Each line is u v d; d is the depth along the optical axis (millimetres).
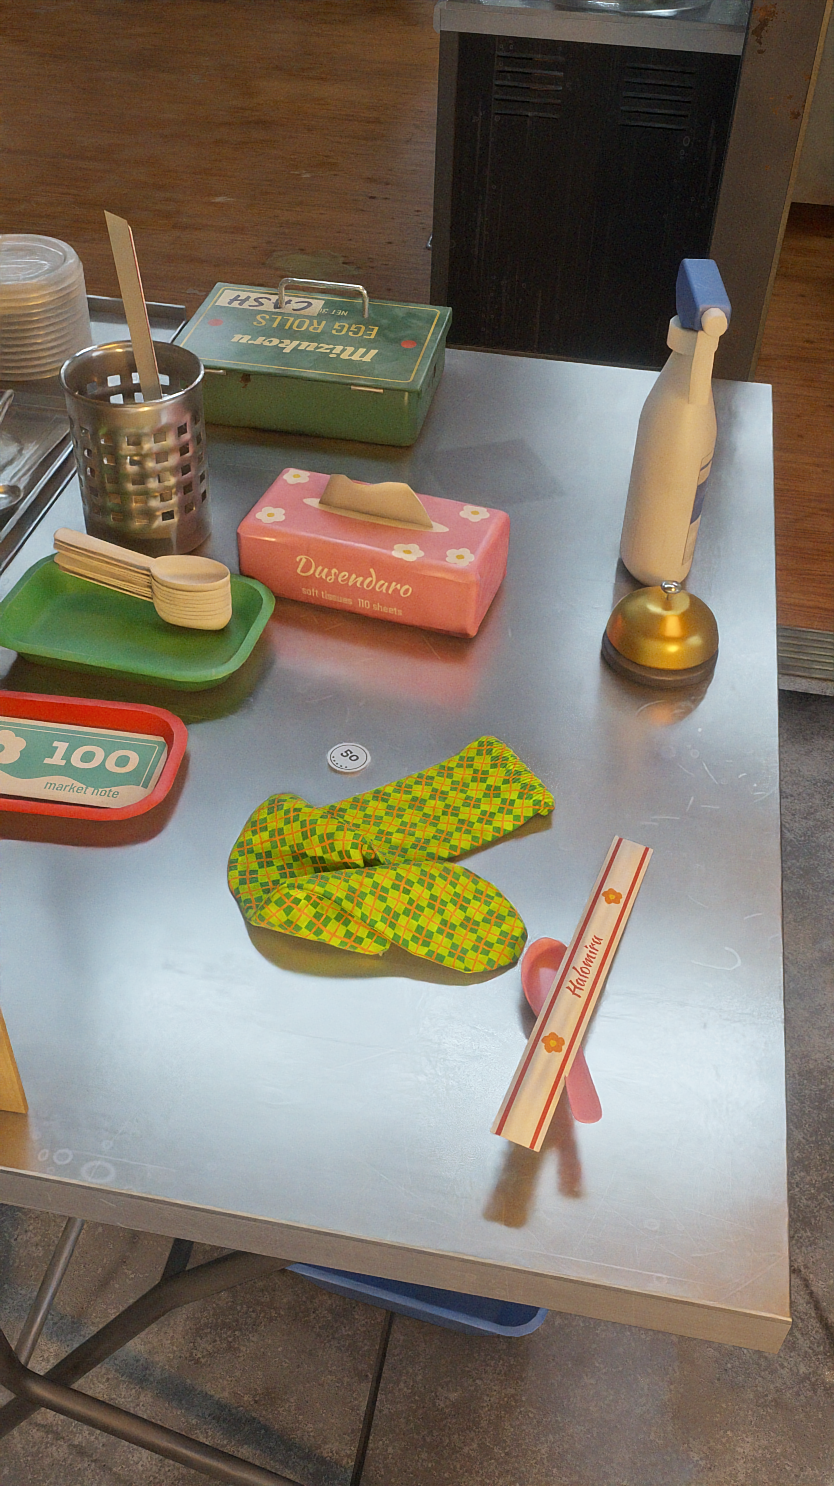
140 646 974
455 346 2789
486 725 925
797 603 2392
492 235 2629
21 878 808
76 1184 661
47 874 811
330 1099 700
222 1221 657
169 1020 734
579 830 852
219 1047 722
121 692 939
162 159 3978
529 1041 699
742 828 858
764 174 1652
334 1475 1293
